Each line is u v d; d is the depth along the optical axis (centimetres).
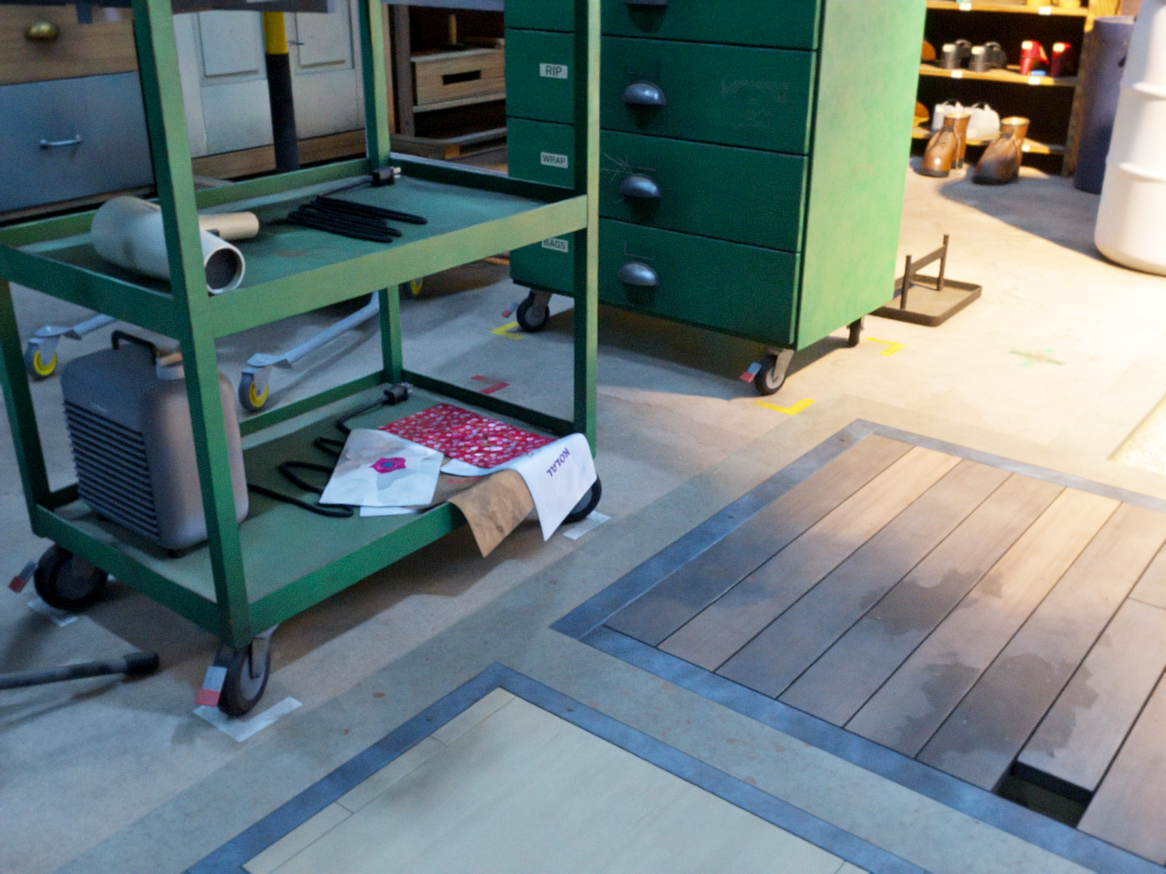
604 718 137.2
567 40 230.4
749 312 224.2
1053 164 450.4
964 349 255.5
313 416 186.4
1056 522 182.2
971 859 116.7
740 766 129.5
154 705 139.1
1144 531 179.6
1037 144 434.4
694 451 206.1
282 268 135.4
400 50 417.6
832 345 257.6
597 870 115.2
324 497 158.5
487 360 248.1
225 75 360.7
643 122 225.4
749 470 199.0
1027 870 115.3
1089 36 407.3
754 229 217.7
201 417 119.7
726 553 173.0
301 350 232.6
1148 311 281.0
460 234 142.5
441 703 139.7
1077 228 356.6
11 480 194.5
